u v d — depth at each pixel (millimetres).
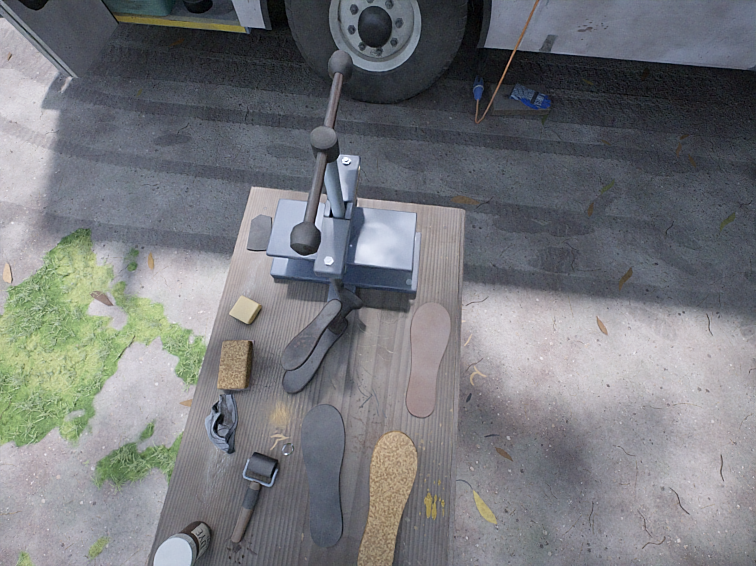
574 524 1230
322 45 1554
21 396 1372
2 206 1661
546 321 1476
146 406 1360
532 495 1260
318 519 569
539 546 1208
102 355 1418
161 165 1742
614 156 1763
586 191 1693
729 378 1398
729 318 1481
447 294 708
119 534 1218
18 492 1261
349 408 634
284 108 1866
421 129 1820
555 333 1459
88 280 1536
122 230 1619
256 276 720
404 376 653
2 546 1206
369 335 679
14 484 1270
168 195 1683
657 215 1649
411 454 591
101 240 1602
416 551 561
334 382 650
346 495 588
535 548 1206
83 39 1393
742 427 1337
